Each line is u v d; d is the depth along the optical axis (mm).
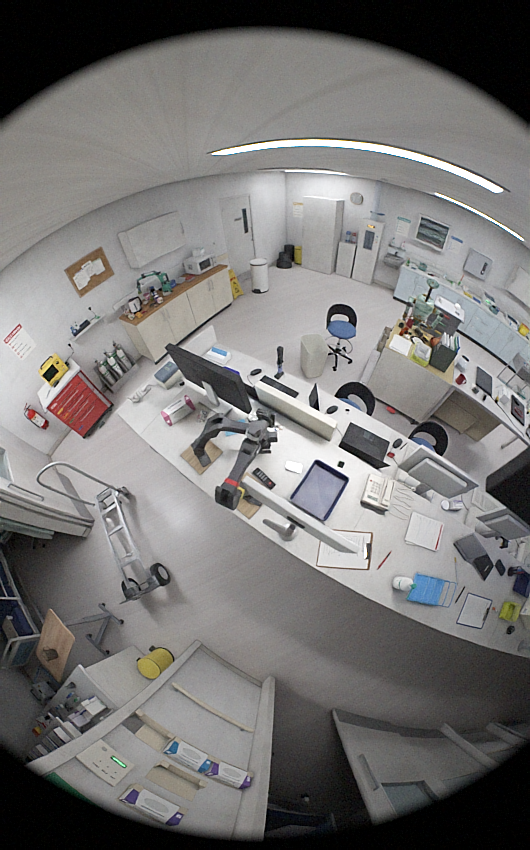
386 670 1306
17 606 1154
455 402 2232
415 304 2182
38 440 2472
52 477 2121
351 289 4279
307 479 1358
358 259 4014
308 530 836
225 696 1003
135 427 1626
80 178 251
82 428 2634
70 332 2260
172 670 1017
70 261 1670
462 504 1380
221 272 3315
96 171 265
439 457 1053
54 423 2649
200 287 3179
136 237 1998
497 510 924
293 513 744
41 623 1329
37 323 1761
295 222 4208
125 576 1781
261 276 3942
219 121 184
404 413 2574
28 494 1399
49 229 872
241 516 1283
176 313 3119
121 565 1809
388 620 1612
